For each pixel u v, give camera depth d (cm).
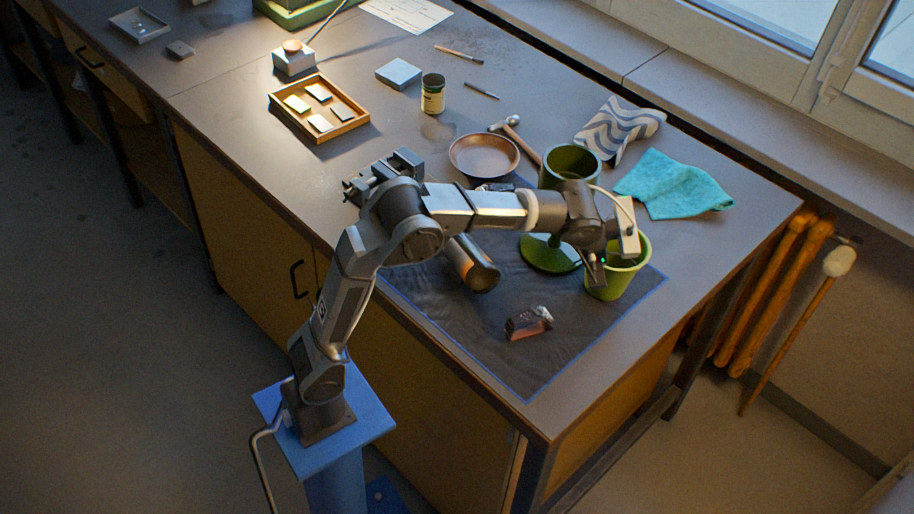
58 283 239.8
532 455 128.6
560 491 199.3
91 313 232.4
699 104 167.6
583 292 132.9
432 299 130.4
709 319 179.8
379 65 178.0
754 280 192.3
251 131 159.5
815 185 151.9
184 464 200.1
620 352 124.6
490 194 93.8
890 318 177.5
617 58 178.8
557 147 125.8
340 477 120.7
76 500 192.2
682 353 231.3
